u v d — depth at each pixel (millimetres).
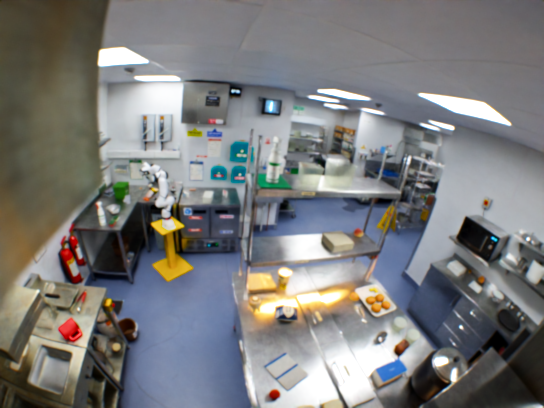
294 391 1038
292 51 978
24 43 87
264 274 1975
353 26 533
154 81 2981
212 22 632
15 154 111
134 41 791
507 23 195
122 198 2961
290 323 1543
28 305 625
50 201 170
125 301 2355
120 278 2684
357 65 1019
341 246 1803
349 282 2022
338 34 631
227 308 2620
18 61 88
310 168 5820
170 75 2323
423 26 390
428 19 346
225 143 3666
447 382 774
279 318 1512
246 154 3705
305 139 5614
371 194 1600
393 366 1107
